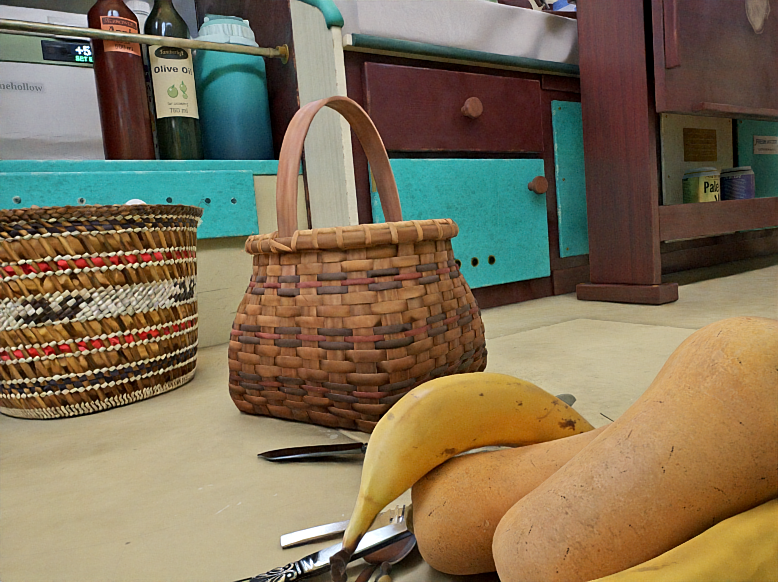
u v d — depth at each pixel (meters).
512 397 0.253
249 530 0.293
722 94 0.924
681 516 0.166
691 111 0.876
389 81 0.858
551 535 0.175
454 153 0.956
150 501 0.338
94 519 0.321
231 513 0.314
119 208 0.521
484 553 0.222
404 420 0.233
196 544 0.284
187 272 0.616
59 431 0.497
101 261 0.524
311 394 0.435
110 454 0.425
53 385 0.524
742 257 1.495
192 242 0.632
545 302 1.028
